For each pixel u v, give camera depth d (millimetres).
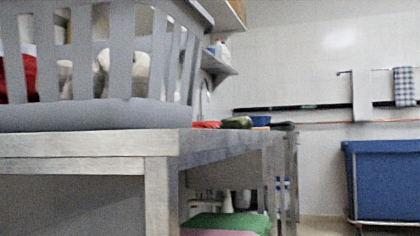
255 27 3875
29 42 1174
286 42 3780
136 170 563
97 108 624
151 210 549
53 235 1247
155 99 655
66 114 643
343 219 3567
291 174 3090
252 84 3865
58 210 1275
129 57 609
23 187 1129
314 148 3670
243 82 3893
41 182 1203
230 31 3141
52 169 606
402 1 3488
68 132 559
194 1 722
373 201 2997
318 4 3702
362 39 3576
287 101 3758
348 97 3596
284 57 3781
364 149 2985
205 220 1668
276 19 3816
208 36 3141
